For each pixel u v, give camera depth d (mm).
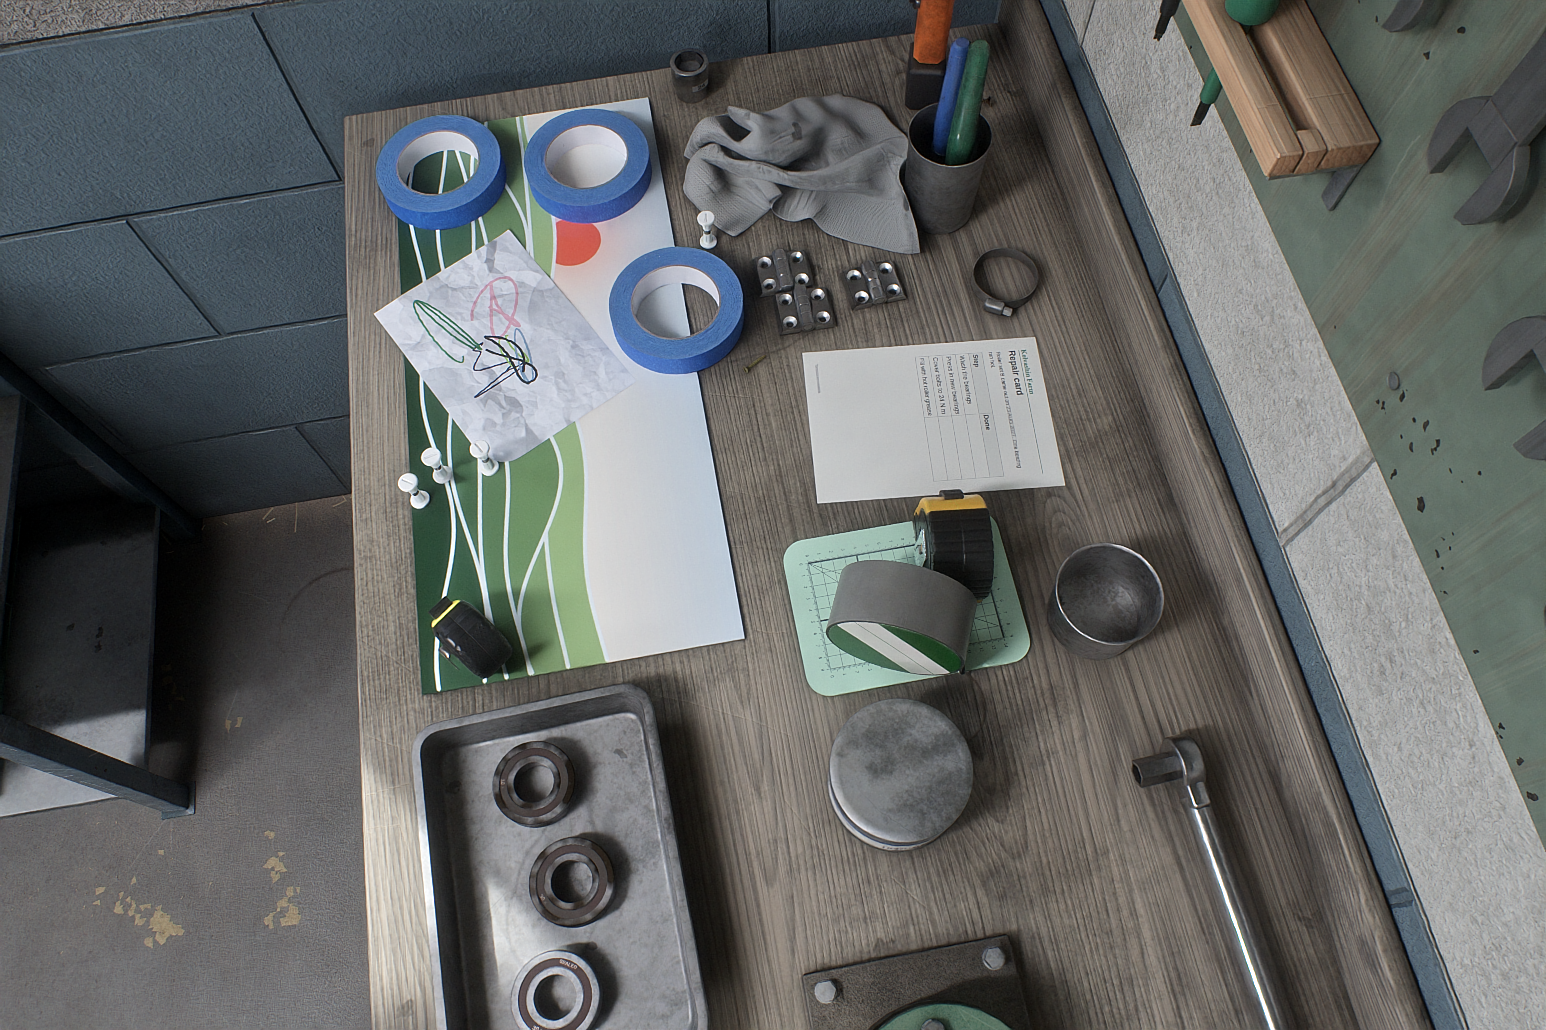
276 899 1671
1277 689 813
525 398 985
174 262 1347
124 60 1078
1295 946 796
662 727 867
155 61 1086
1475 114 472
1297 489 779
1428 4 491
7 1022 1601
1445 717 654
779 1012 782
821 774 851
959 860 824
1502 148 460
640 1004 784
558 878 820
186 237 1313
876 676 878
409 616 906
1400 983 720
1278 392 782
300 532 1920
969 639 826
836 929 805
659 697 877
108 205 1244
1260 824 831
